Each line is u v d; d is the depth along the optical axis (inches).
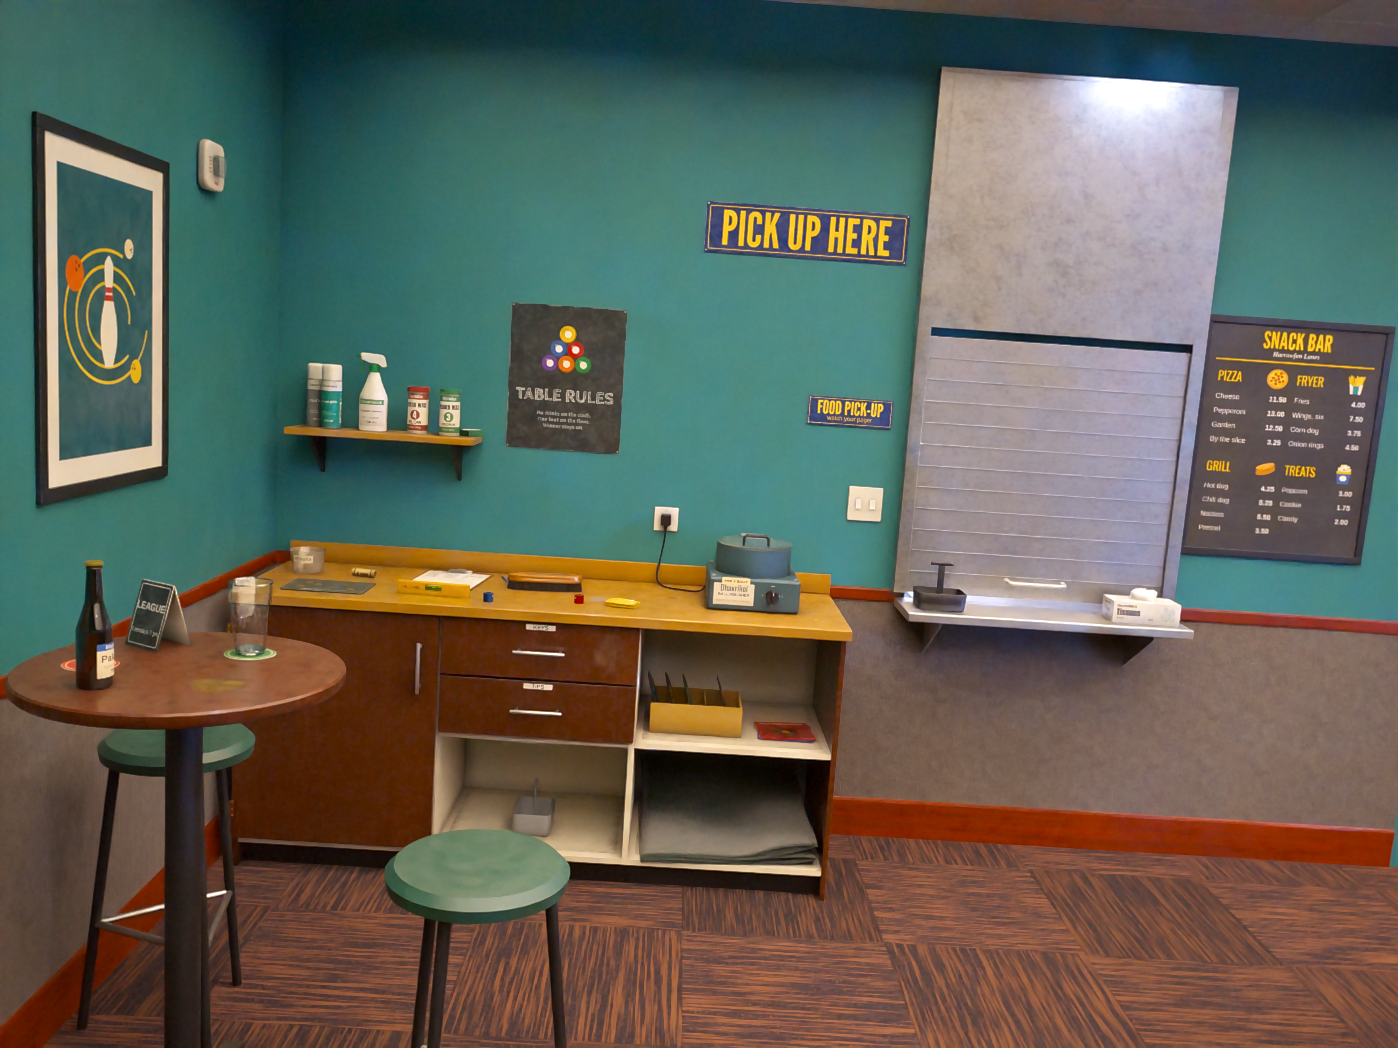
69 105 104.66
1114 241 159.62
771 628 144.72
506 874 85.79
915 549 165.90
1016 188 158.52
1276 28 154.68
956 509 165.15
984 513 165.27
